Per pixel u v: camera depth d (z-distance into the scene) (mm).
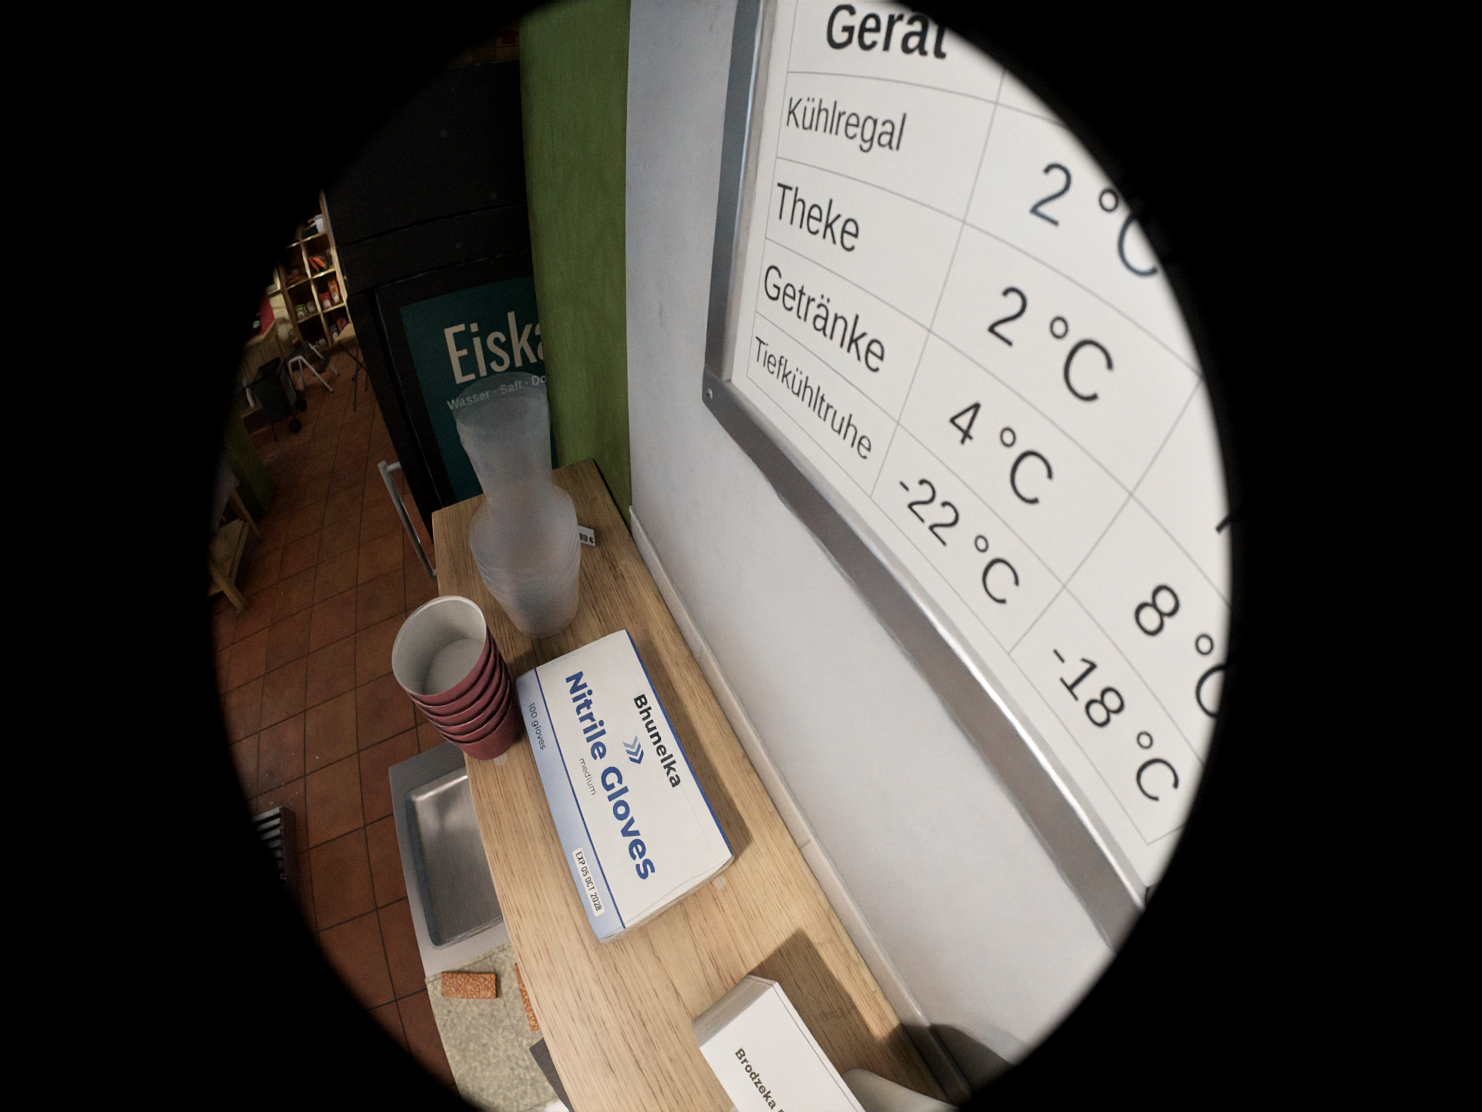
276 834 1194
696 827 314
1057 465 107
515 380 939
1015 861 157
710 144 203
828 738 279
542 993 272
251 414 3146
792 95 141
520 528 567
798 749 323
